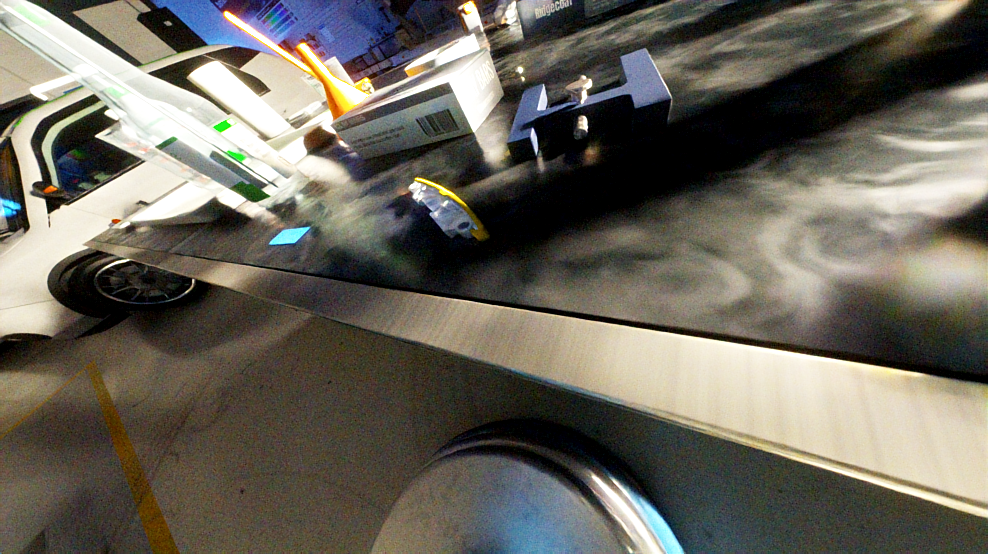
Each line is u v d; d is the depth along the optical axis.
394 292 0.133
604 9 0.348
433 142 0.260
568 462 0.512
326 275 0.169
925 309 0.060
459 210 0.146
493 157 0.191
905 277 0.065
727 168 0.107
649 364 0.073
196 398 1.382
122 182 1.846
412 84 0.246
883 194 0.079
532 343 0.089
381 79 0.861
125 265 2.112
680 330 0.076
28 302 1.636
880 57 0.116
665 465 0.602
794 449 0.054
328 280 0.164
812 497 0.503
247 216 0.340
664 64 0.188
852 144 0.093
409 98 0.220
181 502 1.006
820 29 0.146
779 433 0.056
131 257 0.446
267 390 1.228
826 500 0.496
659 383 0.069
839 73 0.119
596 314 0.087
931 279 0.063
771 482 0.532
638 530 0.425
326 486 0.847
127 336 2.285
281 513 0.844
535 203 0.138
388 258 0.155
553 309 0.094
